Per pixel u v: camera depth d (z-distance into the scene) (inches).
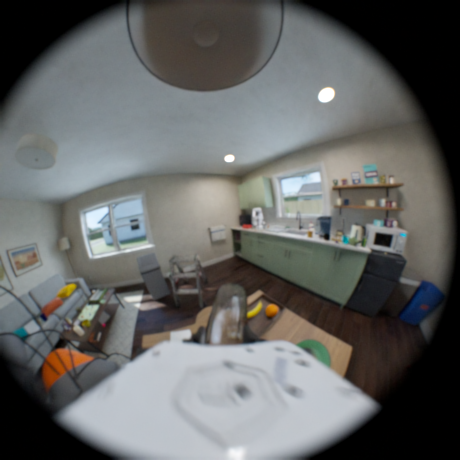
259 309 16.62
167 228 80.43
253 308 18.23
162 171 66.68
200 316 27.78
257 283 61.04
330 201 32.90
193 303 51.88
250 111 20.35
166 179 74.49
